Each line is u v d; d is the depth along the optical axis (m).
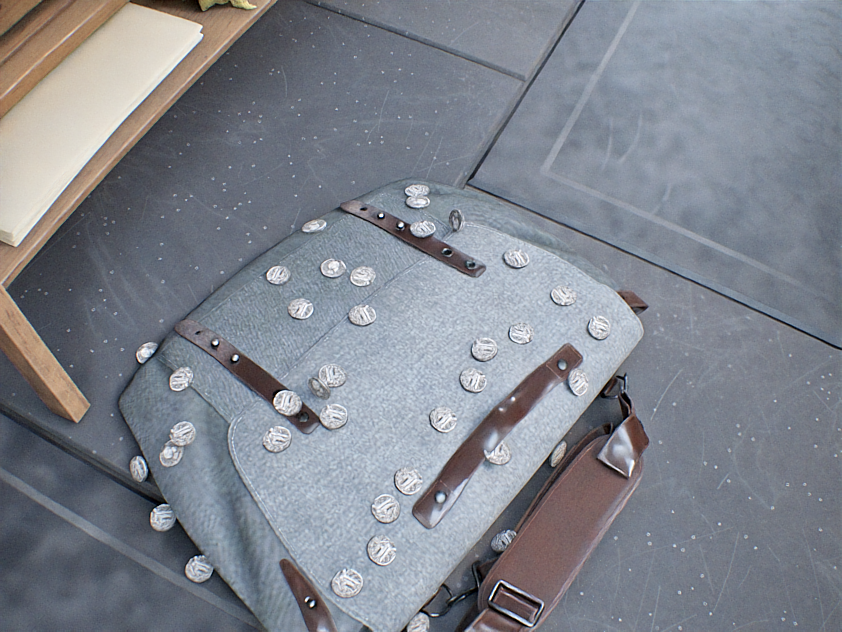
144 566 0.785
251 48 1.178
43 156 0.821
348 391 0.836
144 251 0.978
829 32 1.337
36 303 0.929
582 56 1.225
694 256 1.041
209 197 1.028
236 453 0.798
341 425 0.814
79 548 0.787
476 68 1.190
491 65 1.200
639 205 1.077
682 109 1.184
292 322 0.881
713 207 1.088
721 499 0.871
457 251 0.936
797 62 1.278
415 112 1.132
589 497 0.819
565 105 1.164
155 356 0.883
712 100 1.202
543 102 1.163
